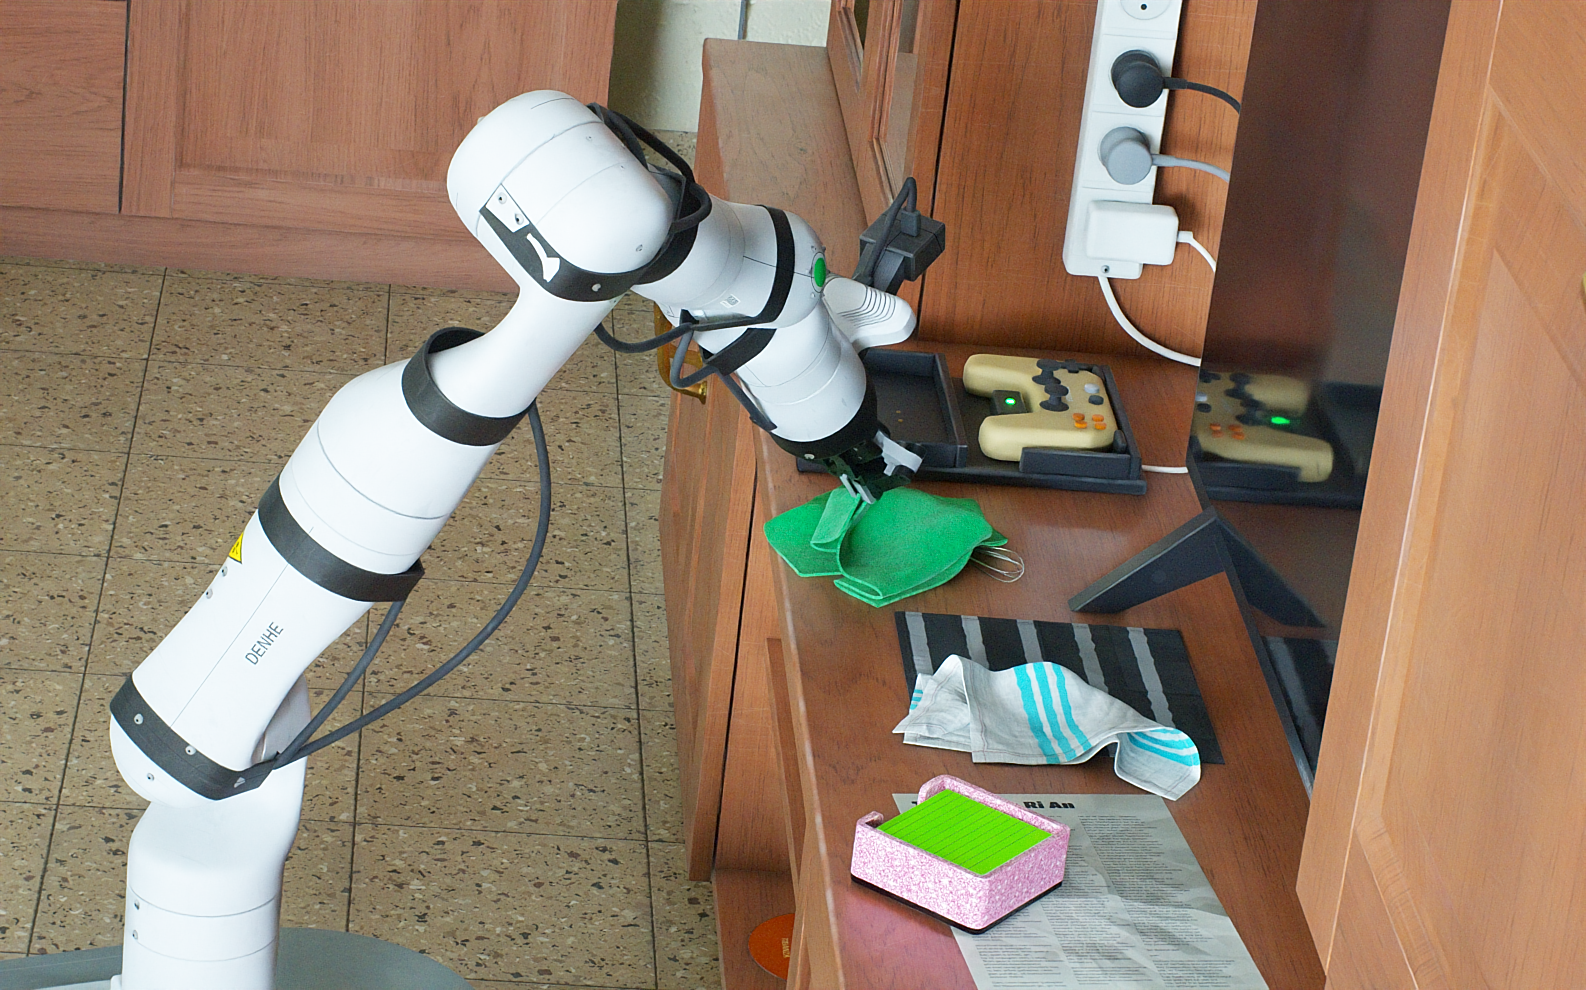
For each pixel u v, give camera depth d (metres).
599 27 4.632
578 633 3.995
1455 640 1.519
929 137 3.175
